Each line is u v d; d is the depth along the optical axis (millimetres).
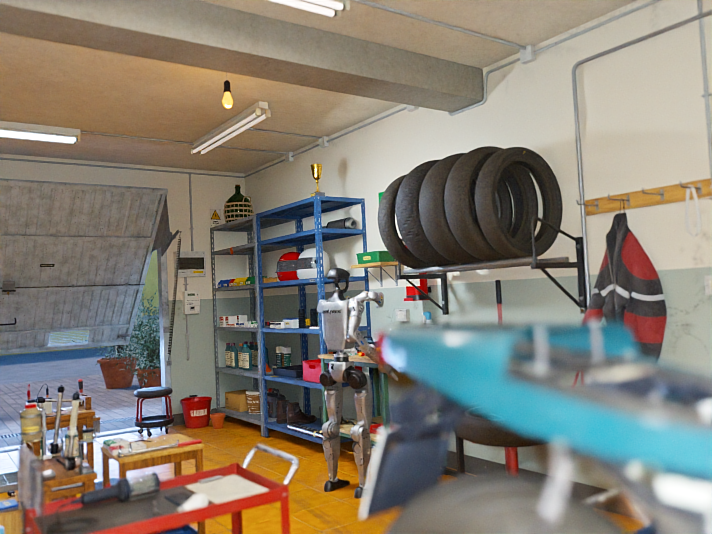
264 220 5740
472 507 896
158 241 6054
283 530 2164
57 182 5316
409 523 994
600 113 3196
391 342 1001
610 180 3154
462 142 3998
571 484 3360
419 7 2991
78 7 2513
